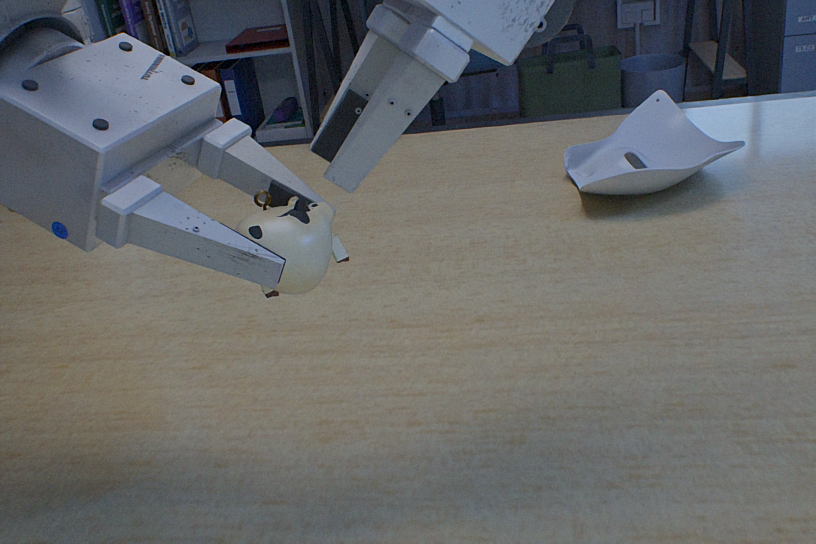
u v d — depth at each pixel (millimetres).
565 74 2946
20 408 529
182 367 547
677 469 403
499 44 308
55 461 475
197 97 367
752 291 537
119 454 472
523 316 547
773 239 594
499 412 460
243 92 3398
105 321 619
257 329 578
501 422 452
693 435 423
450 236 671
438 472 424
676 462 407
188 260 333
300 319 583
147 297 645
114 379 545
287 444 460
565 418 448
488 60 2630
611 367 484
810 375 453
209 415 495
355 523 399
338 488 423
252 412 492
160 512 425
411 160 842
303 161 884
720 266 570
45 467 471
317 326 571
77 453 479
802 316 504
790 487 383
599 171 727
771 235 600
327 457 446
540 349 510
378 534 391
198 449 467
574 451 424
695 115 849
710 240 606
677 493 389
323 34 2909
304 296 612
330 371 519
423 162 832
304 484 429
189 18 3403
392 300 589
